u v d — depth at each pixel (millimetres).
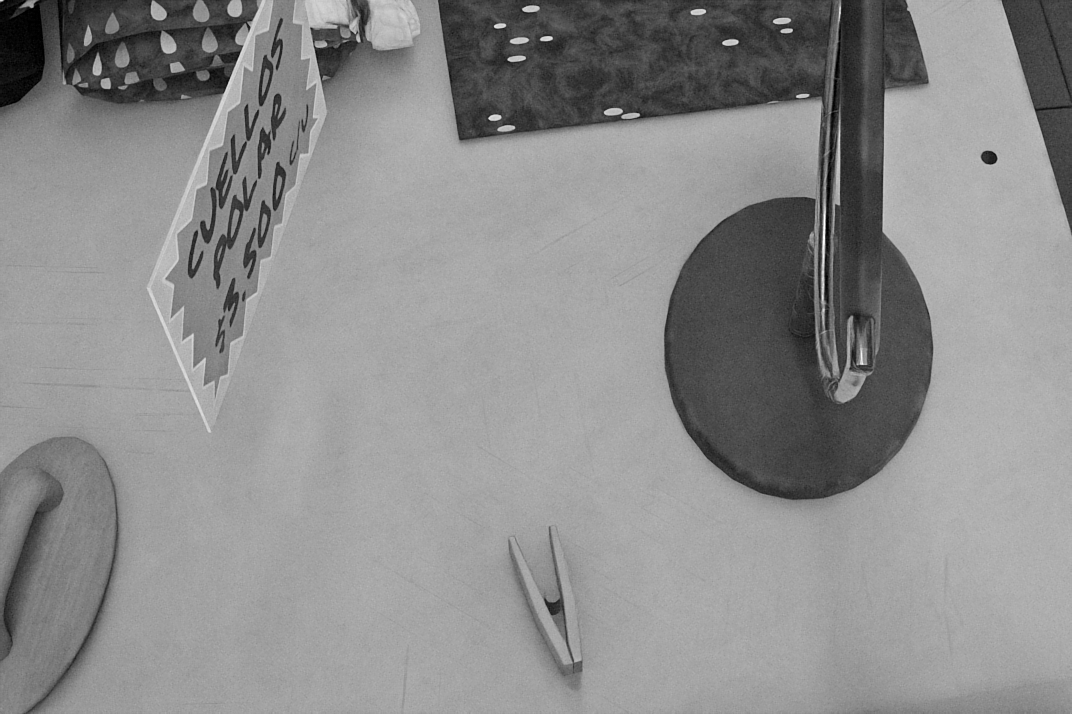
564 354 787
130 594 734
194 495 755
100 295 800
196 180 583
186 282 595
